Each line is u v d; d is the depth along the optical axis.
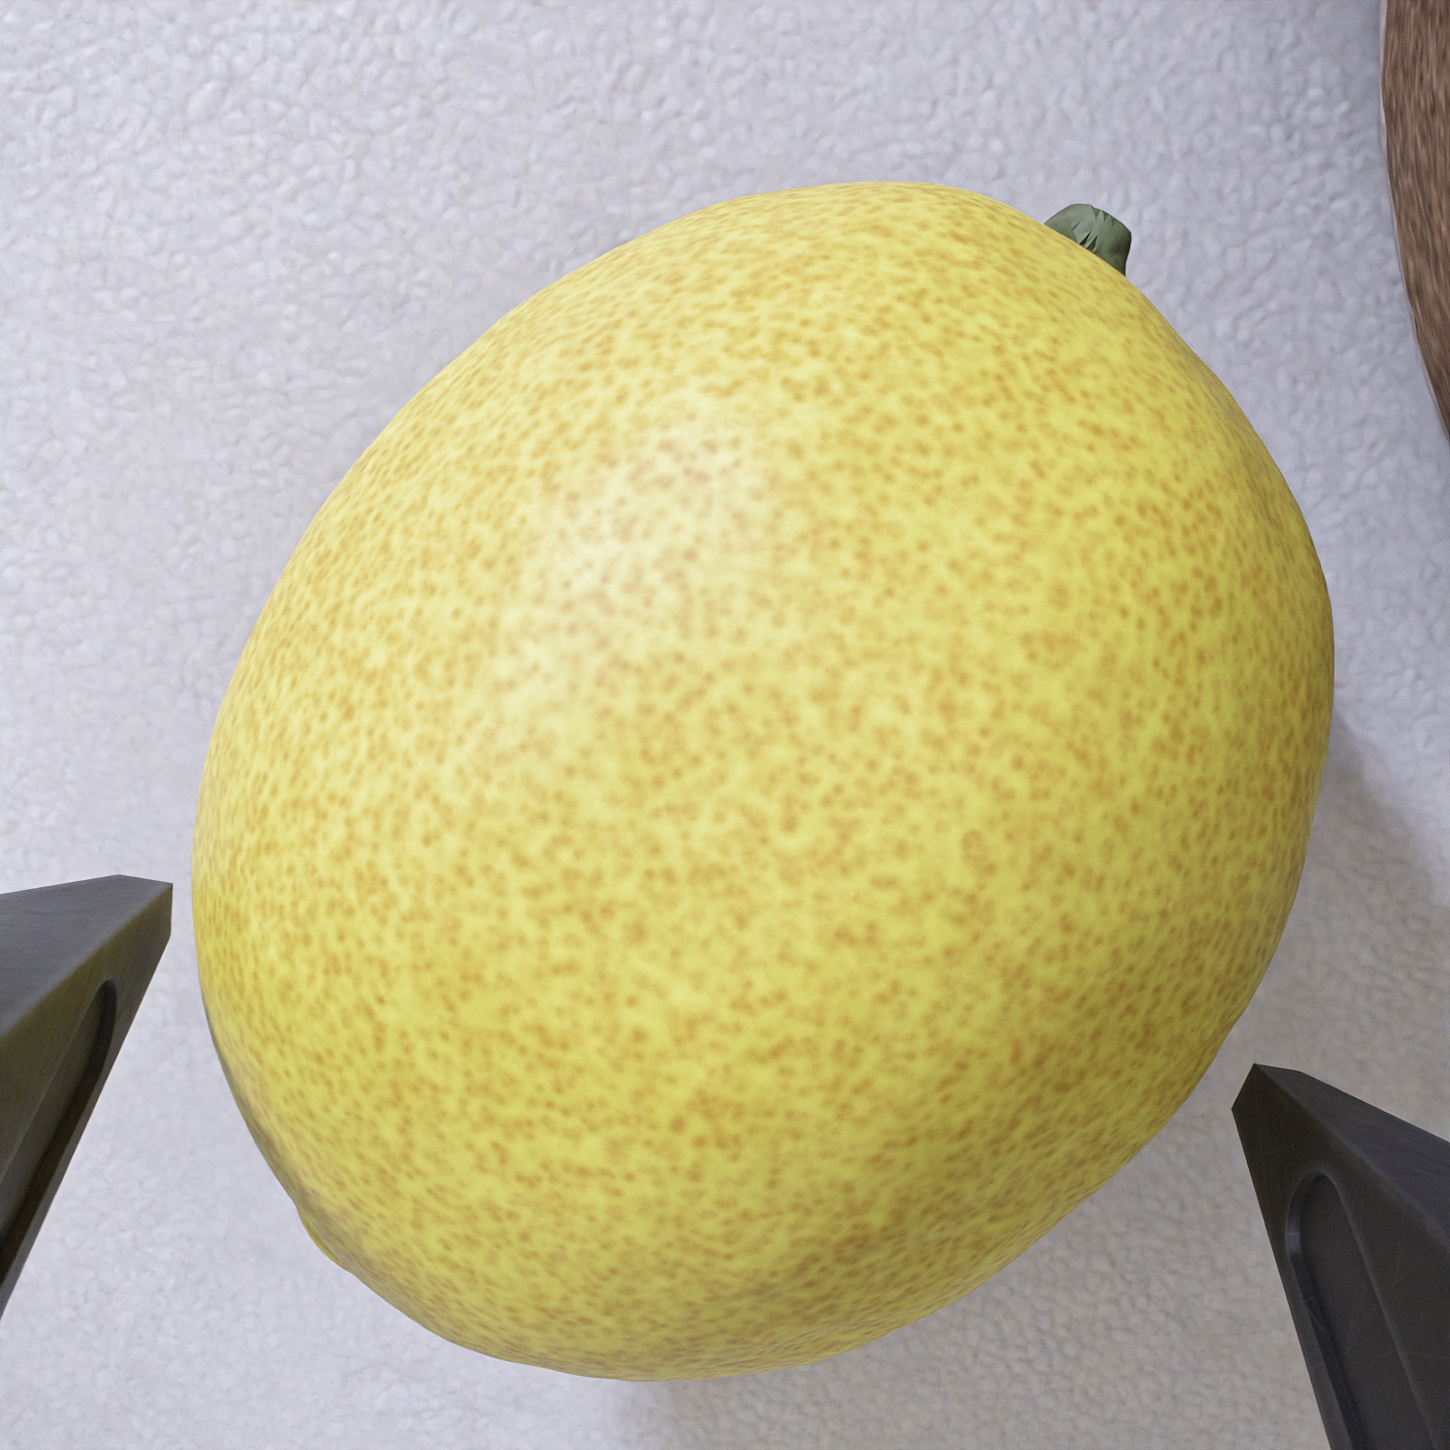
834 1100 0.084
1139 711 0.085
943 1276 0.098
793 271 0.090
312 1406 0.168
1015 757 0.081
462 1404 0.167
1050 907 0.083
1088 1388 0.166
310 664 0.094
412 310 0.145
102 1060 0.104
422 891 0.085
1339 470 0.147
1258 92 0.140
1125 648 0.084
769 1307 0.093
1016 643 0.082
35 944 0.096
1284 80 0.140
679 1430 0.168
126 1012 0.107
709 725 0.081
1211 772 0.088
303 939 0.090
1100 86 0.140
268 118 0.141
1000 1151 0.090
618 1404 0.167
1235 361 0.145
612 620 0.082
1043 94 0.140
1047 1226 0.103
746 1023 0.082
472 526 0.088
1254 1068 0.122
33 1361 0.167
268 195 0.143
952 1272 0.098
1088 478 0.085
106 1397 0.168
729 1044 0.083
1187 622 0.087
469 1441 0.168
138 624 0.151
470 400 0.095
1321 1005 0.158
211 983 0.100
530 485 0.087
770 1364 0.103
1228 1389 0.166
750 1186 0.086
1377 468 0.147
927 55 0.140
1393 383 0.145
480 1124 0.087
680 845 0.082
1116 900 0.085
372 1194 0.094
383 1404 0.167
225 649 0.151
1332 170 0.142
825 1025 0.082
